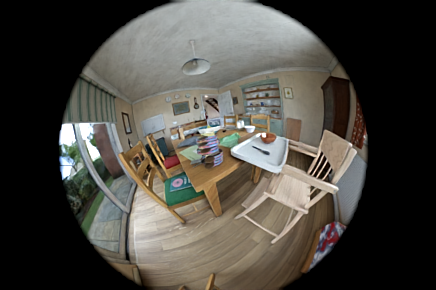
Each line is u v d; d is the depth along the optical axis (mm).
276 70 820
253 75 1480
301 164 914
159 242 271
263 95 1621
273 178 378
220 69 1340
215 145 323
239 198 841
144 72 549
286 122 1436
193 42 313
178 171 1576
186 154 504
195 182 270
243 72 1443
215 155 333
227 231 478
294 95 867
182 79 1551
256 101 1937
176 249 255
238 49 511
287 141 368
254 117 1118
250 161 302
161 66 660
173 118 2495
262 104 1715
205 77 1755
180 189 583
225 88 2706
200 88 2607
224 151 462
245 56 691
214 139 339
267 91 1462
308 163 822
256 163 279
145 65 396
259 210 605
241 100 2427
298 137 1185
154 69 640
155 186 1158
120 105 706
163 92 1892
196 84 2189
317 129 627
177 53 484
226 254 234
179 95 2297
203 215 693
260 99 1797
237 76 1761
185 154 507
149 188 347
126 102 968
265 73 1146
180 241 360
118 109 659
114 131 640
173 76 1226
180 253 220
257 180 969
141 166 406
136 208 604
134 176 263
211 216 674
